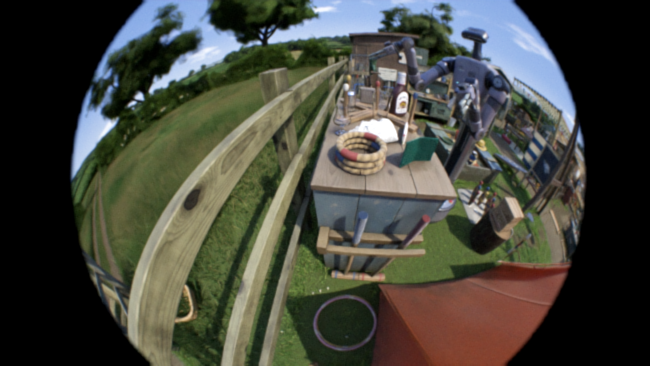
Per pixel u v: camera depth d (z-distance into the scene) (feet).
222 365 0.446
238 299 1.061
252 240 4.009
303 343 2.113
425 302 1.849
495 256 2.807
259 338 2.079
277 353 1.846
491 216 2.835
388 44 2.062
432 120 10.056
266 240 1.562
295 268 3.490
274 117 1.524
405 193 1.273
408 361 0.798
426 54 13.479
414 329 1.163
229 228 4.094
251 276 1.254
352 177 1.416
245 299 1.074
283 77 1.785
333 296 2.978
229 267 3.204
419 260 3.413
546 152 2.254
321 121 3.972
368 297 2.905
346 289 3.090
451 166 3.496
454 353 0.457
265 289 3.042
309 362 1.736
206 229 0.747
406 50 1.973
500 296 1.007
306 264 3.568
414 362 0.699
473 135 2.019
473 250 3.233
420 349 0.746
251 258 1.394
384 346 1.586
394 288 2.657
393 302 2.037
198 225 0.684
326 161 1.591
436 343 0.751
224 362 0.487
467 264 2.982
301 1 20.764
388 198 1.407
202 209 0.723
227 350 0.617
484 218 3.075
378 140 1.508
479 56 1.363
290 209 4.731
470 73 1.676
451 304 1.532
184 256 0.543
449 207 3.567
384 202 1.455
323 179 1.408
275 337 1.520
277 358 1.739
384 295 2.589
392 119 2.217
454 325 0.956
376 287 3.014
